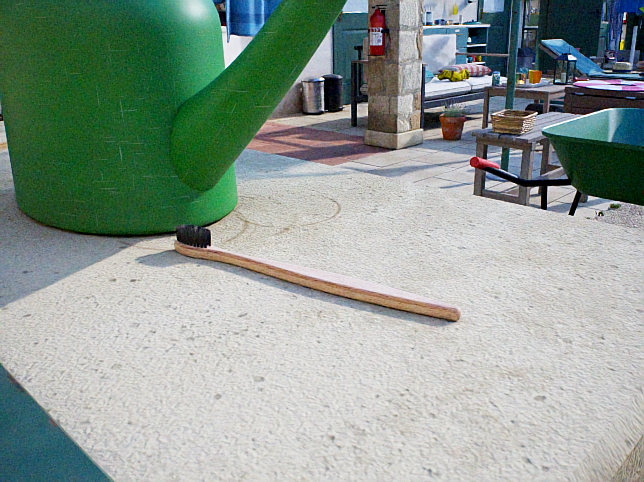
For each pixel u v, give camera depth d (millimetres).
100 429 216
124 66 369
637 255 361
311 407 226
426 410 223
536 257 361
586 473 193
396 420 218
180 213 407
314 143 4970
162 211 402
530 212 443
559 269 344
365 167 4147
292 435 211
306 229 417
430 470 193
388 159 4363
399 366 252
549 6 10100
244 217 445
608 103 4004
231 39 5783
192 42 383
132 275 347
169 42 373
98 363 258
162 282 337
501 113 2842
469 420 217
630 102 3903
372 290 306
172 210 404
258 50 326
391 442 207
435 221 428
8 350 269
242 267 356
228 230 418
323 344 270
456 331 279
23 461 191
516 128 2685
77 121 384
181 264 362
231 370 251
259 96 342
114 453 203
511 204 463
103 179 394
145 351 267
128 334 282
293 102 6475
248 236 406
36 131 402
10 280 343
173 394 236
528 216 435
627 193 2098
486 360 255
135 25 363
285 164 603
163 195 399
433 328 282
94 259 372
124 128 381
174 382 244
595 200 3326
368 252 374
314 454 202
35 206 431
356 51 6989
